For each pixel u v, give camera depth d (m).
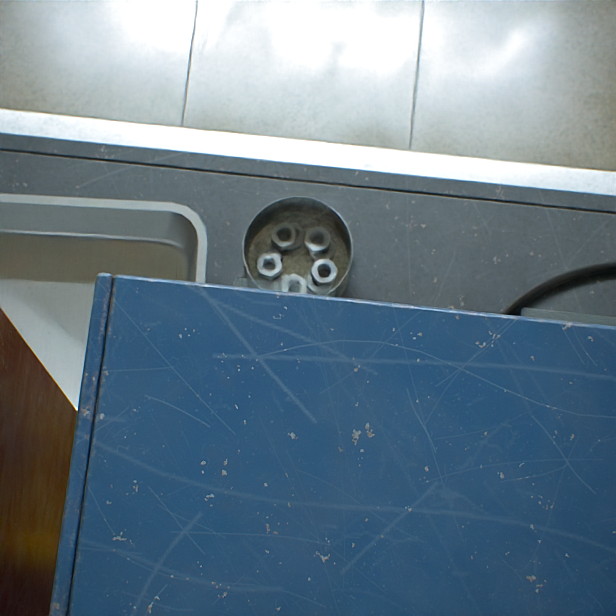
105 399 0.564
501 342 0.569
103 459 0.560
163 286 0.573
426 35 2.229
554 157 2.191
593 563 0.552
